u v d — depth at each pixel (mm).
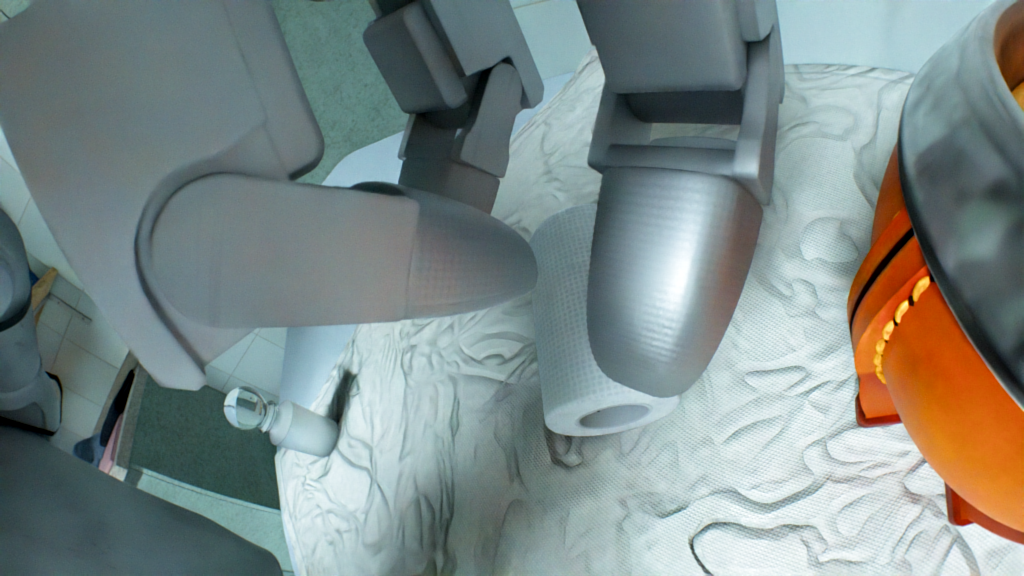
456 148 85
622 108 62
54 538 110
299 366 304
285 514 208
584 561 111
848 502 75
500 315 204
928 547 51
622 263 54
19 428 154
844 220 121
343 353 271
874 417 79
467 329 212
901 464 70
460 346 208
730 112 53
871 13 198
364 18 642
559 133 264
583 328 118
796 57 284
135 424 751
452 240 51
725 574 84
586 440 140
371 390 230
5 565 68
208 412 1052
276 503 932
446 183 86
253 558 244
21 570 75
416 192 51
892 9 182
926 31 171
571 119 265
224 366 1194
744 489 97
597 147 61
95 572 117
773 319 122
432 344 222
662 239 50
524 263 64
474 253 54
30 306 168
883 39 205
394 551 153
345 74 657
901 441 74
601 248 57
